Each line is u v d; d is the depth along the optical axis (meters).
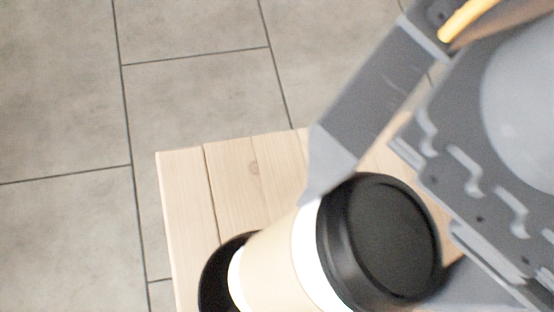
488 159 0.213
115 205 1.565
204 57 1.802
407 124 0.213
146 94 1.728
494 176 0.212
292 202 0.583
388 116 0.233
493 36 0.225
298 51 1.835
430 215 0.299
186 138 1.670
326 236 0.272
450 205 0.211
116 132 1.665
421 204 0.298
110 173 1.606
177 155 0.599
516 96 0.199
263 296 0.317
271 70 1.795
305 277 0.285
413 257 0.286
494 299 0.249
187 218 0.569
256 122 1.708
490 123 0.212
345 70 1.813
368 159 0.610
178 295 0.535
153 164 1.626
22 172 1.592
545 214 0.214
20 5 1.849
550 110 0.187
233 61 1.802
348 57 1.836
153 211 1.564
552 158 0.197
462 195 0.213
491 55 0.223
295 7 1.915
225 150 0.605
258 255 0.319
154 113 1.701
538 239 0.218
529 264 0.214
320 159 0.243
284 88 1.769
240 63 1.800
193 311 0.529
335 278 0.269
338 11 1.918
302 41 1.854
